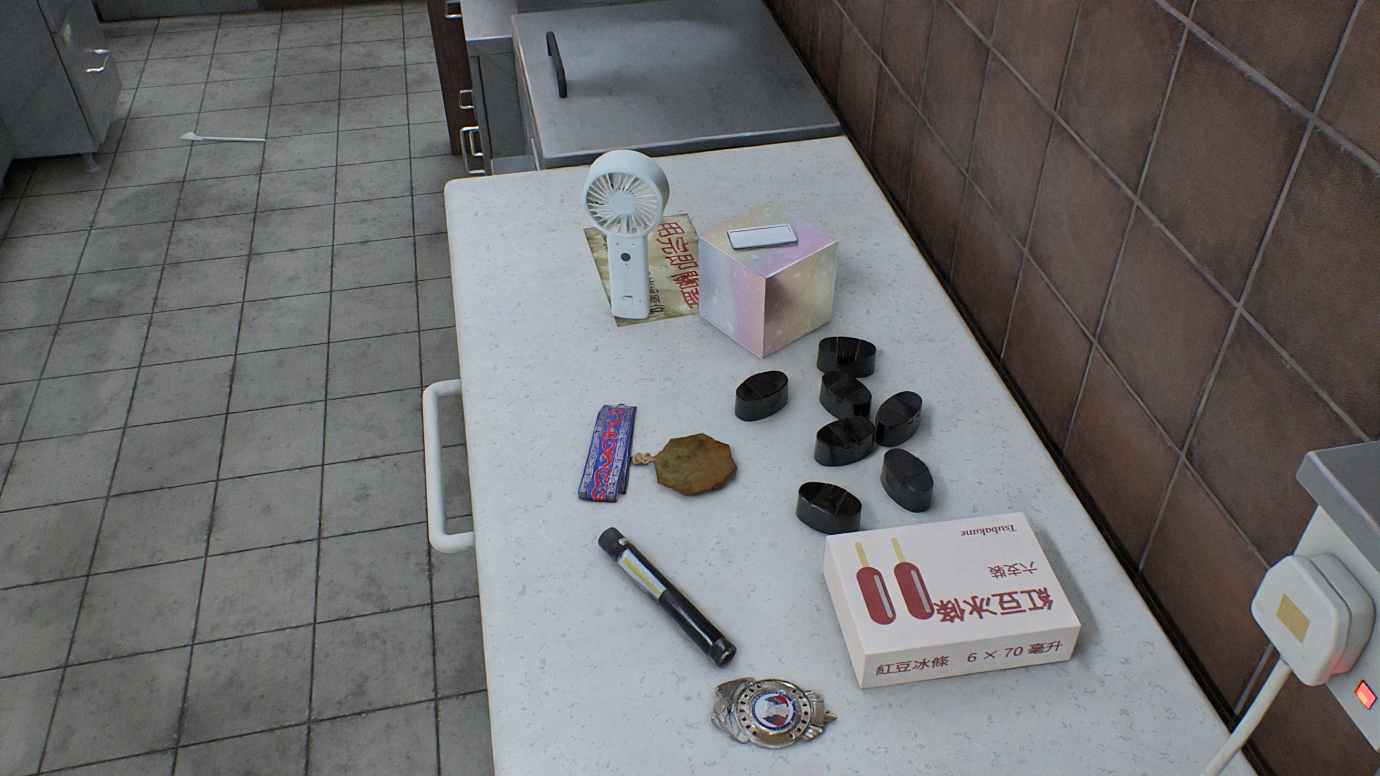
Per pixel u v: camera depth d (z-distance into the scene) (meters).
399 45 3.777
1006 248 1.235
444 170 3.173
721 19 1.860
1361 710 0.543
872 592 0.905
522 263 1.331
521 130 2.056
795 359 1.196
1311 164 0.769
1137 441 1.029
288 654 1.961
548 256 1.342
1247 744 0.938
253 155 3.239
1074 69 1.047
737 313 1.195
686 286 1.294
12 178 3.147
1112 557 0.993
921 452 1.089
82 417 2.418
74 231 2.950
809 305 1.203
